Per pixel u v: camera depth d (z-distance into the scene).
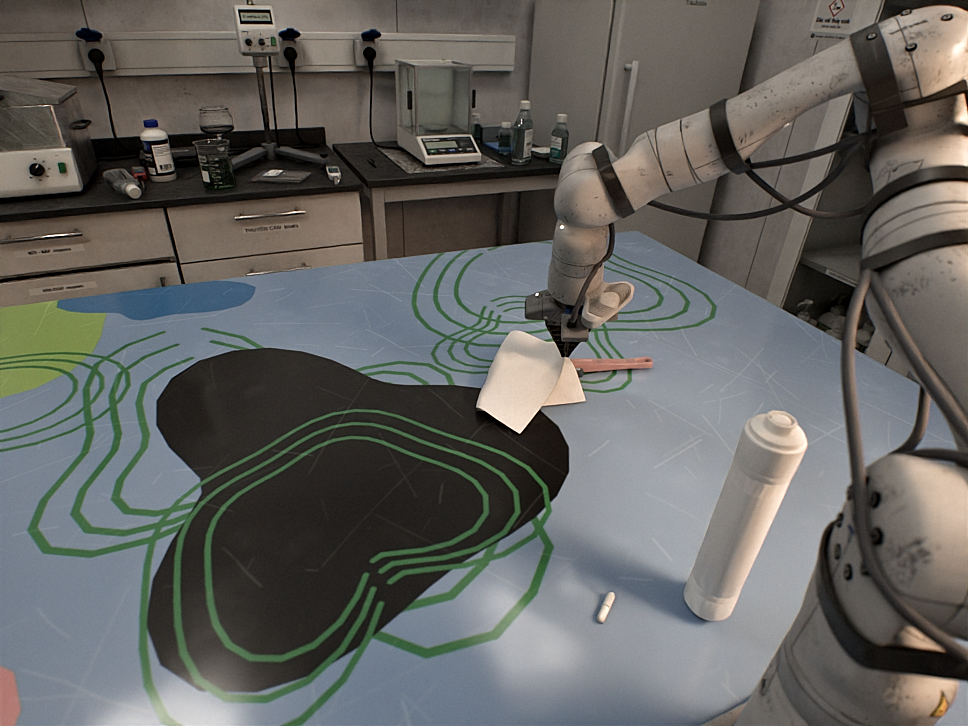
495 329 1.125
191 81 1.970
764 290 2.261
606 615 0.593
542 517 0.712
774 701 0.387
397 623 0.582
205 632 0.565
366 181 1.786
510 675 0.540
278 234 1.752
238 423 0.849
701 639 0.577
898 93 0.460
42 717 0.487
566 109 2.162
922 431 0.390
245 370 0.972
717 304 1.259
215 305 1.174
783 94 0.510
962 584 0.264
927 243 0.363
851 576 0.310
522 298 1.250
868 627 0.296
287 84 2.093
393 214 2.509
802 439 0.464
